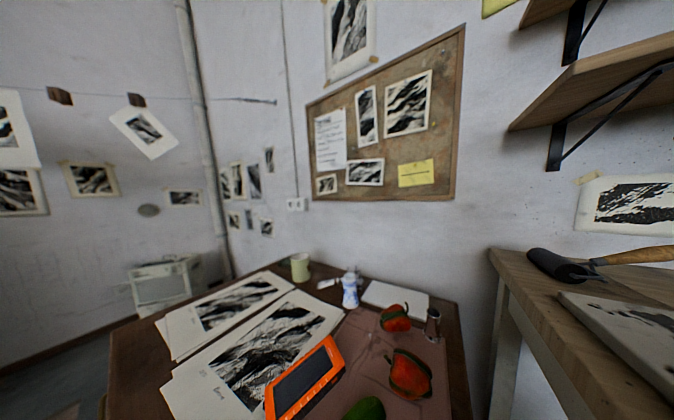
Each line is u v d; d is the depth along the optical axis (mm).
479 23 449
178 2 1375
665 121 323
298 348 416
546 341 218
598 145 371
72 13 1039
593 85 248
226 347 427
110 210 1189
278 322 505
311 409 287
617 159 360
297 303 590
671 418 123
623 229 366
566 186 406
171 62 1418
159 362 397
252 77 1088
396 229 676
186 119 1516
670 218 333
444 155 530
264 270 872
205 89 1548
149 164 1337
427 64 519
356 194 746
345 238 841
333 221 870
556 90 258
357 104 673
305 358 342
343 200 786
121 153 1219
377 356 390
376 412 256
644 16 319
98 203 1146
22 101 927
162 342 453
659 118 326
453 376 343
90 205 1120
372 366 368
